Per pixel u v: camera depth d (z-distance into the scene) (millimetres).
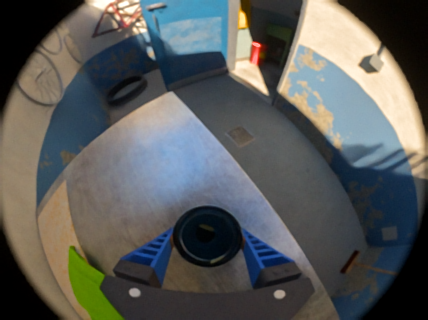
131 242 133
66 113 467
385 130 320
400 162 239
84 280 83
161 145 178
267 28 1119
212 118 1264
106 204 151
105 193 156
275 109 1304
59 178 169
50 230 122
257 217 141
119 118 1362
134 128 193
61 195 152
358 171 712
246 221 141
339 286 538
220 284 114
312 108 895
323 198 942
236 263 123
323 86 653
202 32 855
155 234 138
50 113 304
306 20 282
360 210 768
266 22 1032
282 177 1033
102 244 129
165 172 164
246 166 1078
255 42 1450
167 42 828
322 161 1068
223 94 1398
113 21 529
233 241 106
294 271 55
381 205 483
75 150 508
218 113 1286
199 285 114
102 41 734
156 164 169
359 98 423
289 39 1045
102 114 1142
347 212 860
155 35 693
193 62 1207
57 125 369
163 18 541
